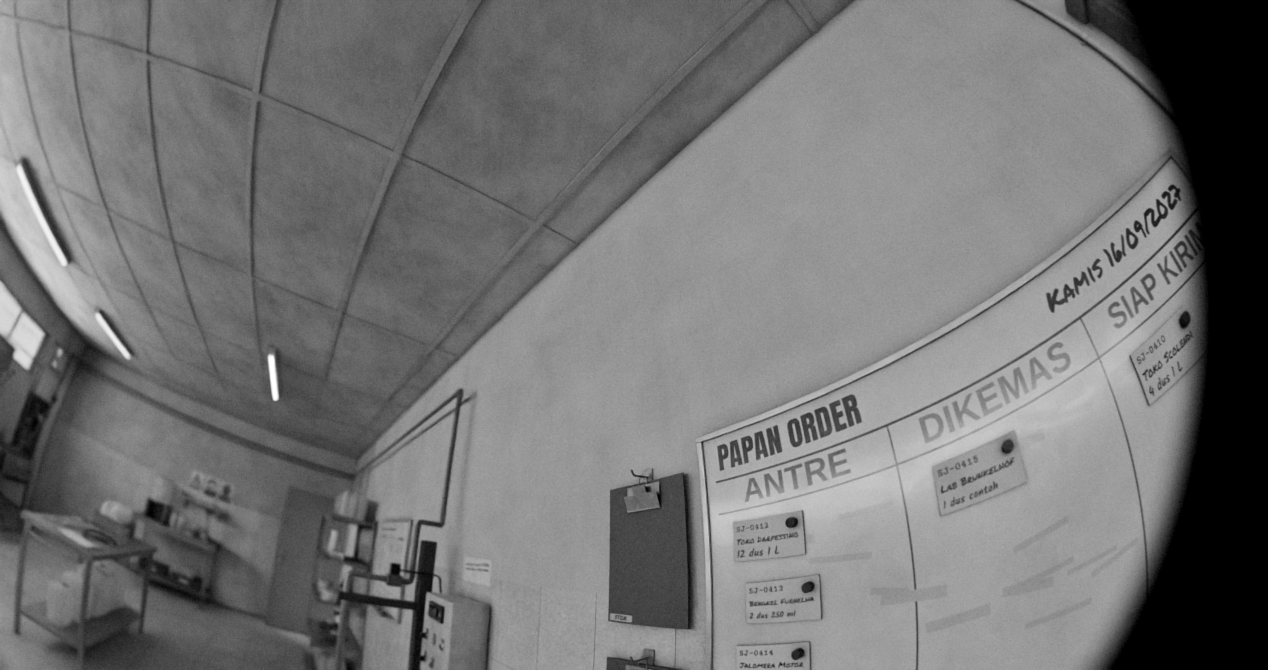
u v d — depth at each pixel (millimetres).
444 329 2157
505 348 1851
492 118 1131
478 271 1749
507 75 1008
